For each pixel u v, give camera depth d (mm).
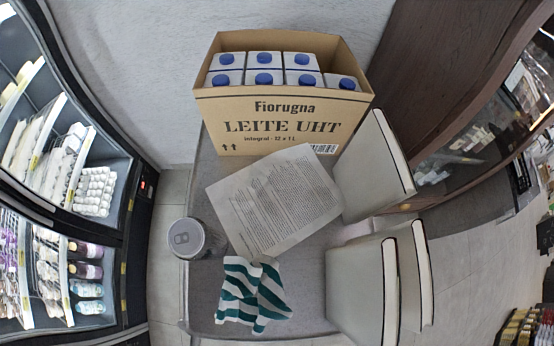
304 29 488
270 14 439
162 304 963
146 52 490
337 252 310
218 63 326
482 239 1189
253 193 427
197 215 400
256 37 383
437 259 1139
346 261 268
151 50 489
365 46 526
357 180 334
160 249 1114
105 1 212
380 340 139
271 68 325
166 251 1113
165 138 991
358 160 324
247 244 381
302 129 376
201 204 410
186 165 1301
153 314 923
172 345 845
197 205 409
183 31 454
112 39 381
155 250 1107
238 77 307
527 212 1327
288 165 459
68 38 235
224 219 399
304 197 428
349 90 280
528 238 1076
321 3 397
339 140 413
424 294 159
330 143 424
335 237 394
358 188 332
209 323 309
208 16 423
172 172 1347
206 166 449
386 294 162
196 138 1021
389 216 1282
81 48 331
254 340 294
